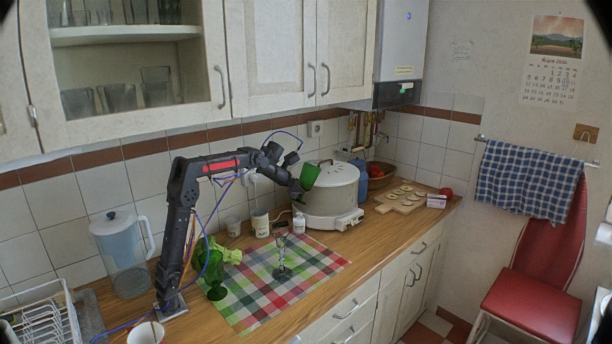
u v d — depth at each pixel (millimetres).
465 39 1338
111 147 893
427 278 1615
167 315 818
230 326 800
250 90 830
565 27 1005
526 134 1245
